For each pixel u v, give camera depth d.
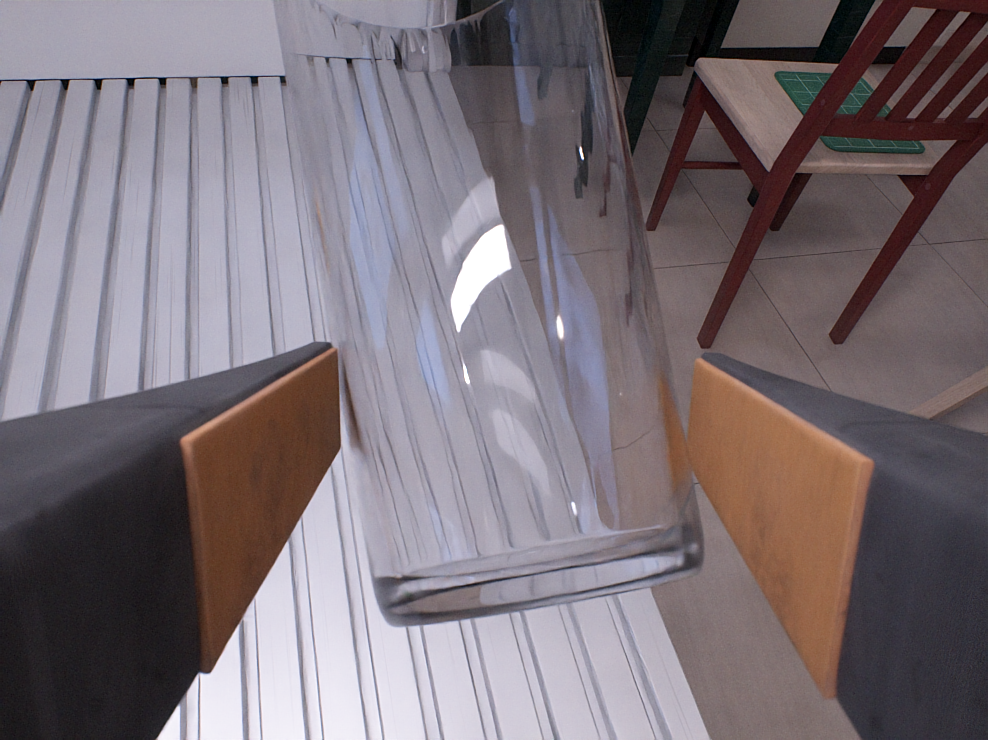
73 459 0.056
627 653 0.467
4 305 0.574
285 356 0.107
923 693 0.056
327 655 0.433
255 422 0.083
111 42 0.766
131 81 2.010
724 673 1.160
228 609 0.077
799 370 1.616
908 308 1.800
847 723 1.132
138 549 0.059
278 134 0.766
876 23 1.046
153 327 0.593
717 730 1.103
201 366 0.559
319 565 0.468
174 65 0.801
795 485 0.079
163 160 0.715
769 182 1.327
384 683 0.426
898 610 0.060
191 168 0.731
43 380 0.534
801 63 1.588
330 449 0.120
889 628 0.061
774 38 2.409
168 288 0.607
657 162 2.087
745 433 0.096
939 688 0.054
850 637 0.068
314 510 0.492
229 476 0.076
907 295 1.832
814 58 1.696
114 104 0.765
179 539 0.067
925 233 2.019
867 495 0.066
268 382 0.092
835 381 1.609
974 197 2.170
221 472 0.074
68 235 0.634
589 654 0.452
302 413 0.103
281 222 0.677
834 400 0.085
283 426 0.094
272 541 0.091
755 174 1.382
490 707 0.434
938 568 0.055
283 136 0.764
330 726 0.408
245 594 0.082
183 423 0.069
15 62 0.758
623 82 2.371
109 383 0.539
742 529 0.096
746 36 2.376
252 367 0.097
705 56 2.156
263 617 0.443
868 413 0.078
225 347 0.574
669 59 2.378
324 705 0.415
